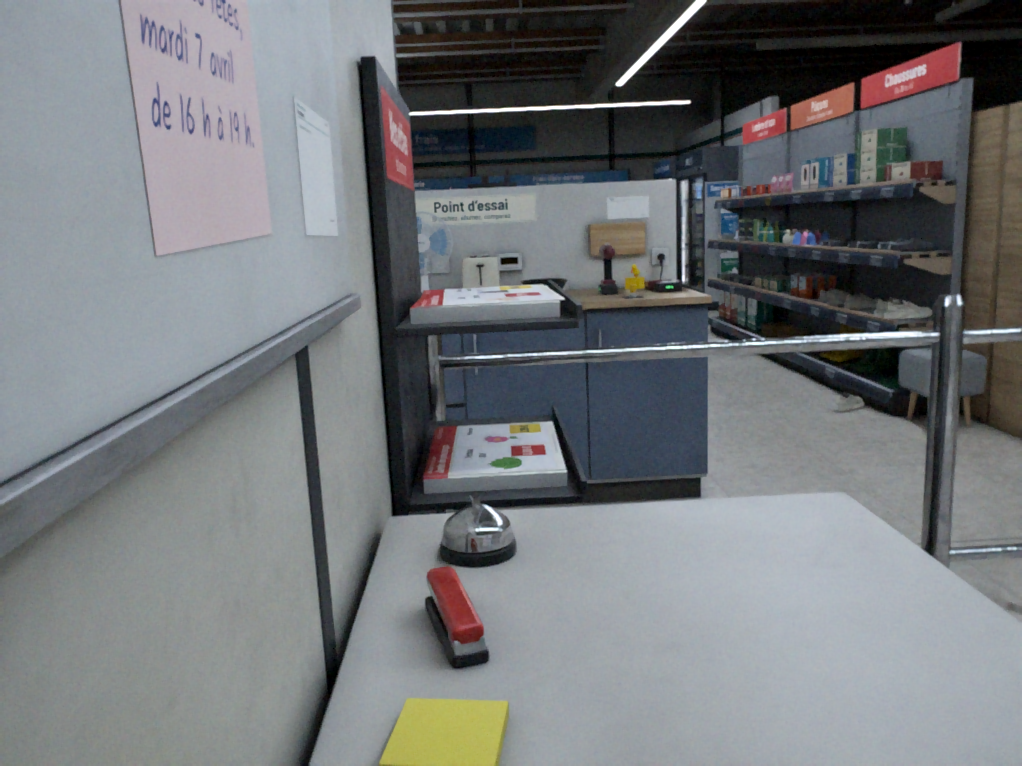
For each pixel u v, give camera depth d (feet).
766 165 25.480
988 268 14.835
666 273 13.093
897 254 15.474
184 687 1.241
